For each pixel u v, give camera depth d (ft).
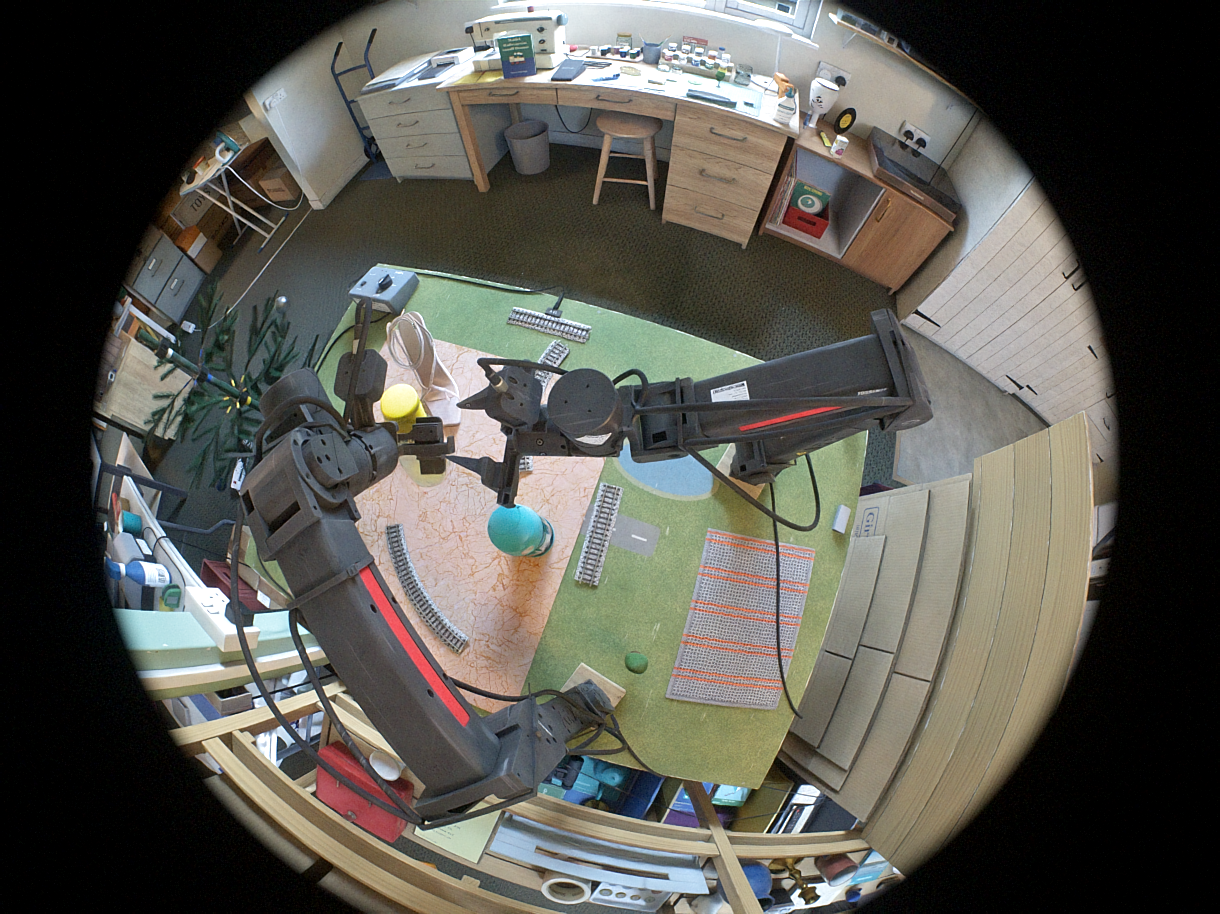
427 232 5.741
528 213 5.765
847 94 3.327
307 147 4.737
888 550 2.755
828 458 2.302
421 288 2.640
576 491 2.260
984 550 1.910
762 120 3.199
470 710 0.728
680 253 5.508
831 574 2.128
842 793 1.904
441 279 2.654
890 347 0.898
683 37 3.295
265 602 3.703
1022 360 3.991
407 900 0.657
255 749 0.999
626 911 3.089
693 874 1.476
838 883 1.289
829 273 5.482
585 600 2.122
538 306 2.568
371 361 1.080
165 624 0.934
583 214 5.733
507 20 2.785
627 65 3.581
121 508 1.973
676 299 5.290
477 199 5.911
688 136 3.876
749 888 1.139
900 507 2.783
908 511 2.667
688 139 3.922
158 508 3.864
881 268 4.946
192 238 4.901
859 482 2.262
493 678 2.001
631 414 1.220
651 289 5.332
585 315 2.545
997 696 1.232
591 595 2.129
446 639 2.033
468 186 6.028
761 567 2.144
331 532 0.670
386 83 3.692
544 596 2.120
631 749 1.885
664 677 2.010
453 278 2.637
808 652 2.017
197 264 5.539
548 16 2.716
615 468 2.298
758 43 3.140
